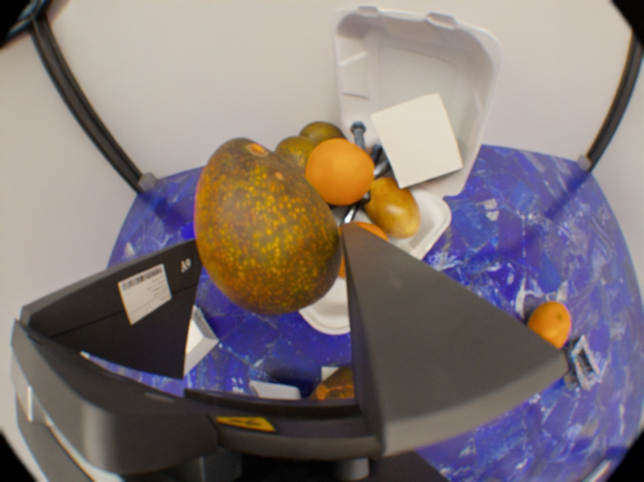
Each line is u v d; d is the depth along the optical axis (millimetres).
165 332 72
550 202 290
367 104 300
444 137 203
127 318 53
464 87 169
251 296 92
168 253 82
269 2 188
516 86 245
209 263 89
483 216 304
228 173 82
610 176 217
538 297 219
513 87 250
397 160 231
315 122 356
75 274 277
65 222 255
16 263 113
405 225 244
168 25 181
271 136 419
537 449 94
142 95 285
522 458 98
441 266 278
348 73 253
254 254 82
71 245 272
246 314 285
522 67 205
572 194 286
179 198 434
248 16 205
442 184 258
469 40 113
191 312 93
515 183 326
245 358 254
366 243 61
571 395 116
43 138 155
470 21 173
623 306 123
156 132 373
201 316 270
